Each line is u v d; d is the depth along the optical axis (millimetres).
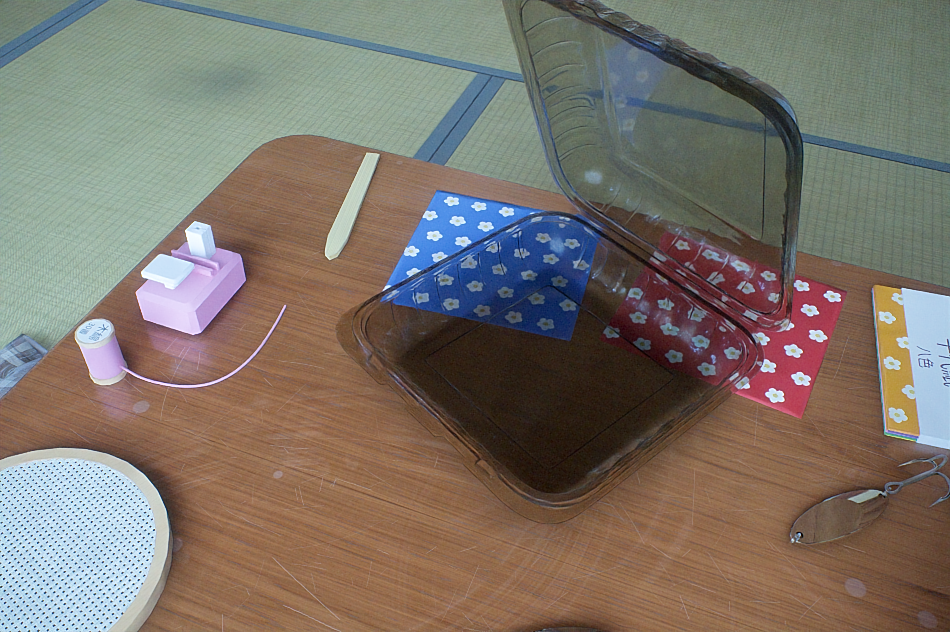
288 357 638
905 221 1426
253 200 771
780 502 560
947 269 1342
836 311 689
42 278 1273
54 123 1566
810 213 1435
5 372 1115
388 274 706
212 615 495
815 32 1903
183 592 504
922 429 595
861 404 621
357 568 518
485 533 538
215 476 562
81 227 1359
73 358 632
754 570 524
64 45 1772
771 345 660
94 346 589
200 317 642
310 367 632
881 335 659
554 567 522
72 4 1903
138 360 632
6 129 1548
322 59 1759
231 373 623
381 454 578
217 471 565
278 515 543
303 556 523
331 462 572
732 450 588
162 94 1647
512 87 1700
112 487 542
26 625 478
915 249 1375
